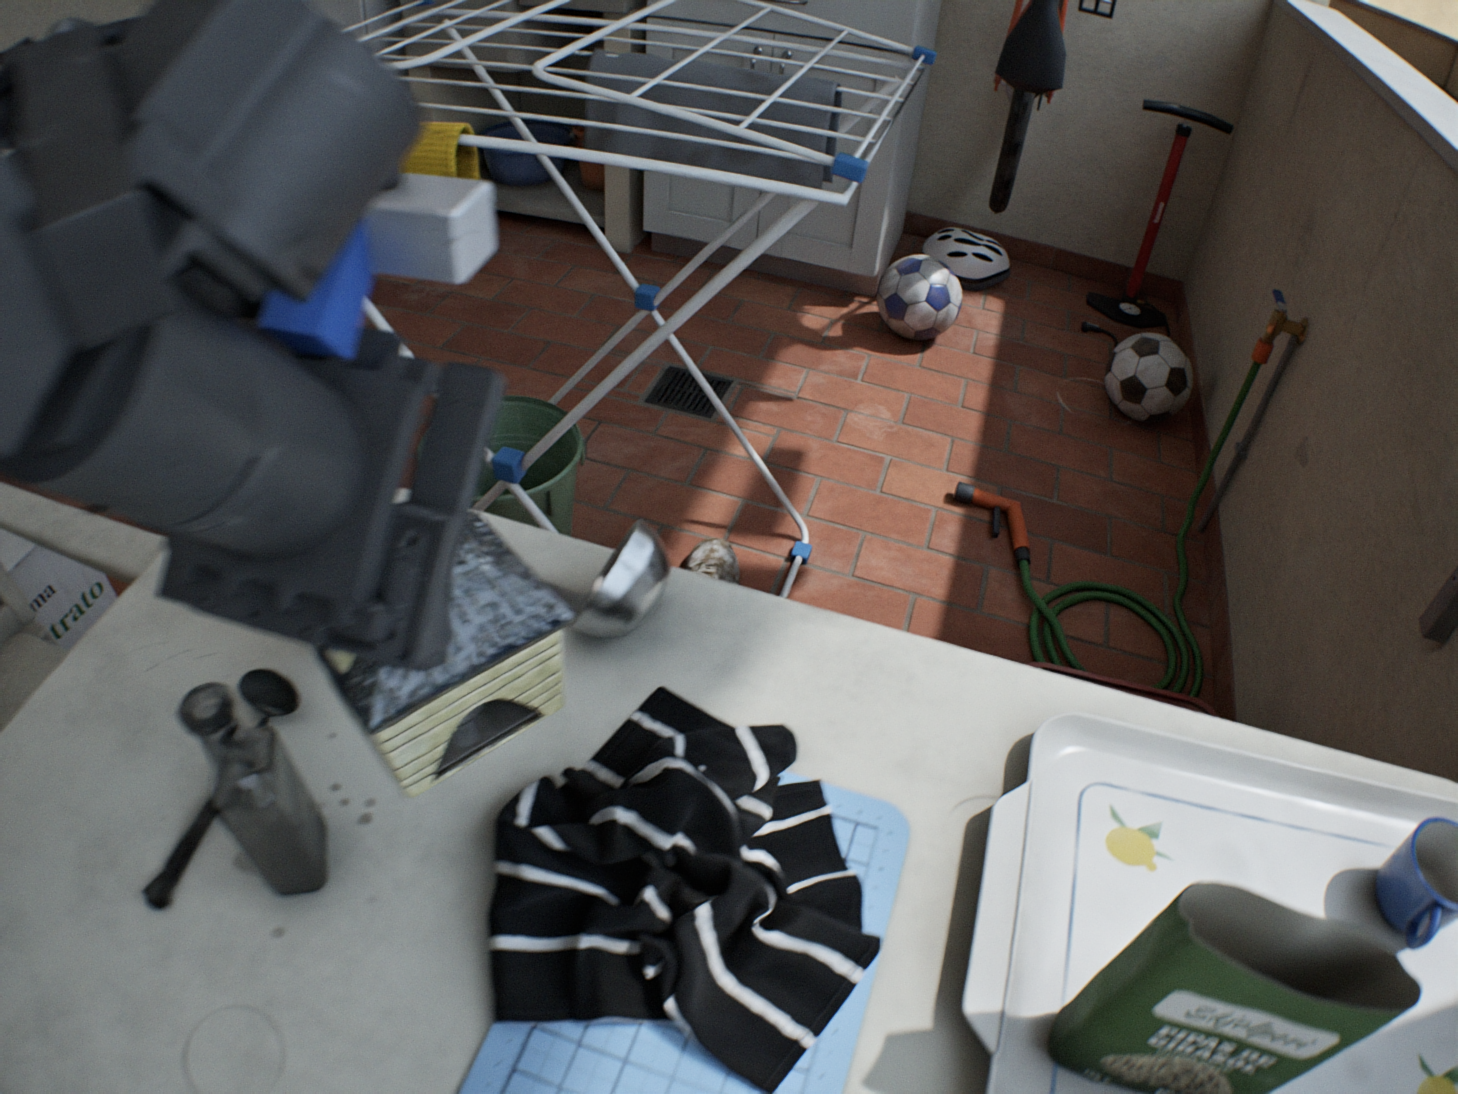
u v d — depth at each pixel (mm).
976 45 2353
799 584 1699
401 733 361
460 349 2194
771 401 2103
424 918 477
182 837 489
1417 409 1030
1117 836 532
